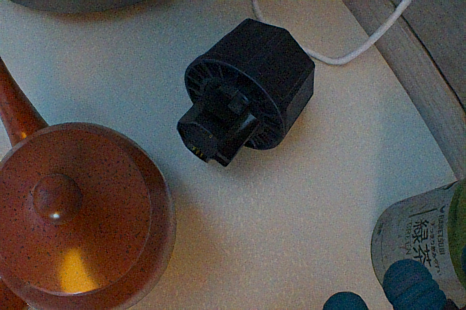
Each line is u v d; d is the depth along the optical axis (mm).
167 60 255
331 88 289
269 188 244
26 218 122
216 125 186
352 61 307
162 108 242
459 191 187
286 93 195
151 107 240
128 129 230
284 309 218
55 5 221
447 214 184
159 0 272
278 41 198
